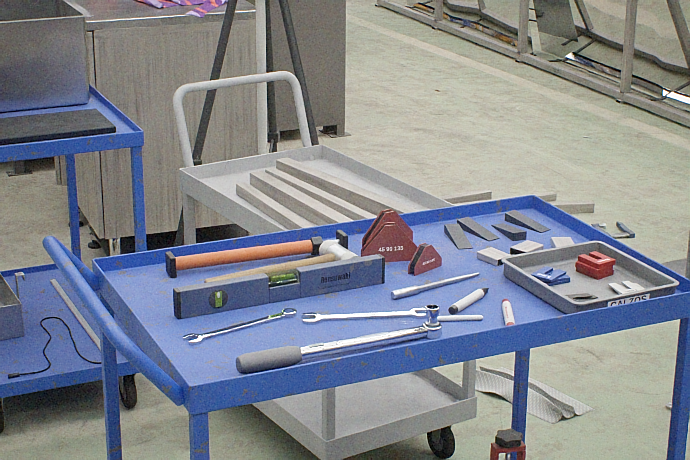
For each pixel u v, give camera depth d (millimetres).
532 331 2293
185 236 3705
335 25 6157
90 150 3438
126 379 3736
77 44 3732
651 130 6477
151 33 4383
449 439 3472
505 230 2763
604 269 2538
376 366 2183
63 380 3606
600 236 2706
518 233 2734
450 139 6312
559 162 5982
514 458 3098
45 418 3719
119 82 4396
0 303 4081
